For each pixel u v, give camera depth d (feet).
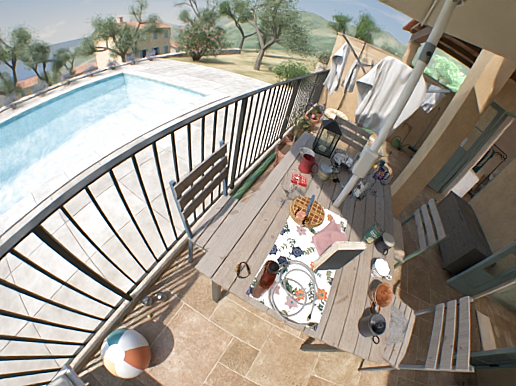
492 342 3.178
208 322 3.622
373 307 2.082
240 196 6.115
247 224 2.706
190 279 4.212
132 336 2.509
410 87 1.634
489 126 5.728
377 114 6.039
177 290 3.961
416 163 4.271
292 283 2.211
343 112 14.106
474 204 6.160
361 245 1.993
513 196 3.938
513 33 1.002
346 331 1.845
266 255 2.428
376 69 5.042
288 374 3.053
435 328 2.070
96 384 2.065
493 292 4.202
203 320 3.630
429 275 5.237
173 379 2.626
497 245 4.120
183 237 4.720
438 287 4.892
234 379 2.865
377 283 2.344
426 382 2.692
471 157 7.264
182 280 4.151
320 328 1.858
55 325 1.587
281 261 2.398
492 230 4.602
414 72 1.516
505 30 1.071
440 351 3.263
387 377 2.935
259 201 3.041
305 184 3.440
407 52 8.325
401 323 2.675
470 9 1.283
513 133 7.253
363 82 5.541
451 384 2.518
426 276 5.192
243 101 4.028
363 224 3.110
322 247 2.606
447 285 4.972
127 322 3.165
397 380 2.850
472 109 2.533
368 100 5.910
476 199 6.105
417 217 4.003
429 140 3.869
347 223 3.057
